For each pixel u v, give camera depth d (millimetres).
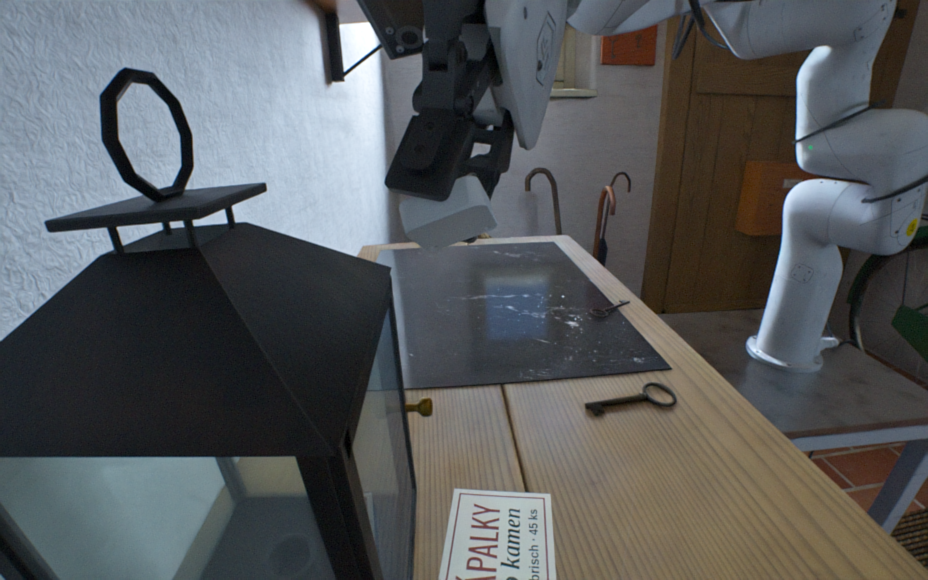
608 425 338
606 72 1475
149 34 234
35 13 158
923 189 456
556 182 1634
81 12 183
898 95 1532
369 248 871
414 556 237
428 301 595
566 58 1627
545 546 217
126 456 92
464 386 403
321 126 623
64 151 175
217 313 111
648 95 1512
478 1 175
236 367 104
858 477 1200
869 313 1883
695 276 1773
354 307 158
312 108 578
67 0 174
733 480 272
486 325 518
